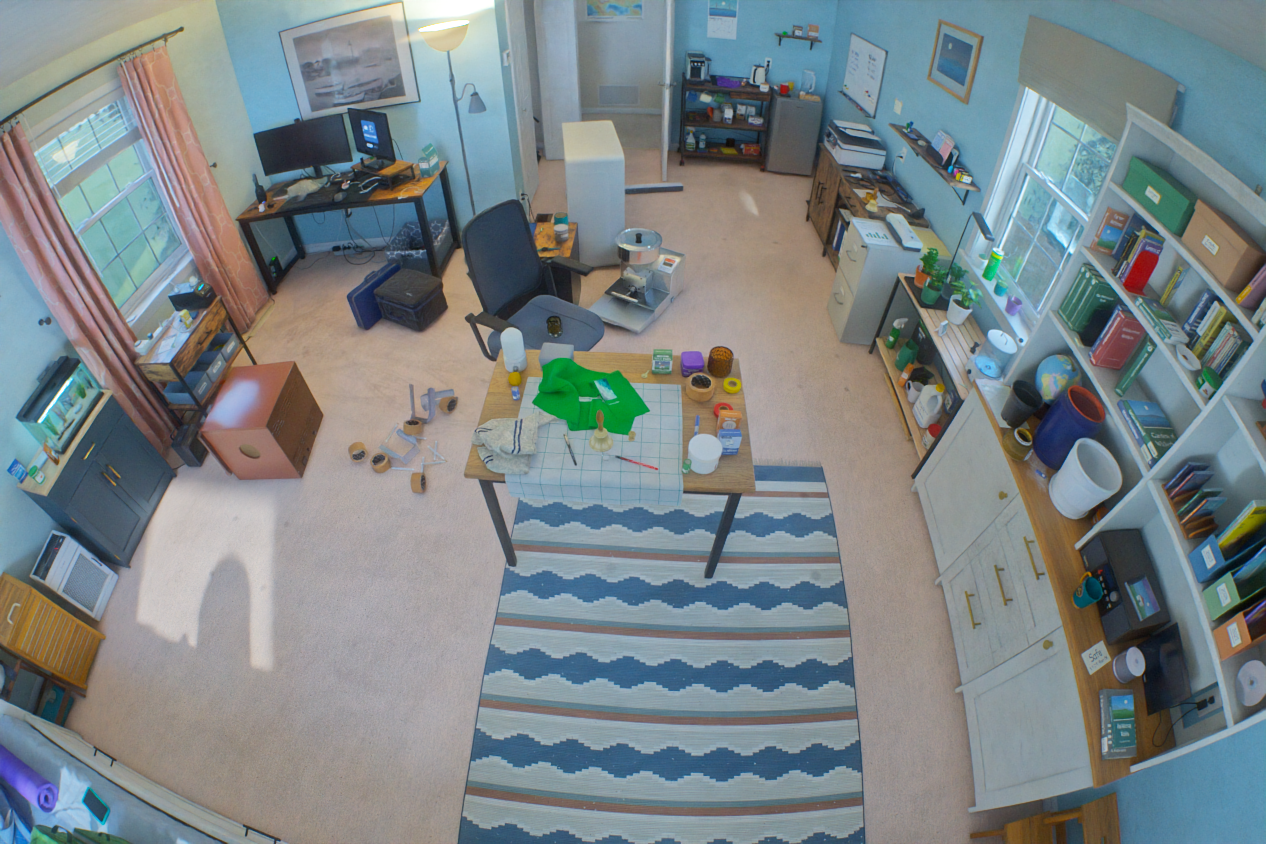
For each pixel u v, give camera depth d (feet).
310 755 5.815
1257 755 1.649
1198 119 2.618
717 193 15.263
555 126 16.309
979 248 7.988
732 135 16.984
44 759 3.668
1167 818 2.463
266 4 8.607
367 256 13.651
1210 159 2.160
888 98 10.707
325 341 11.345
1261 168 1.956
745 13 13.556
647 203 14.829
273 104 10.665
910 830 4.832
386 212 13.188
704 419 6.146
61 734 4.672
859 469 8.541
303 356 11.055
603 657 6.766
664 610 7.163
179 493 8.675
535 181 15.395
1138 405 3.826
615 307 11.138
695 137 17.097
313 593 7.418
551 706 6.348
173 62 7.821
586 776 5.744
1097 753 3.019
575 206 11.203
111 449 7.174
